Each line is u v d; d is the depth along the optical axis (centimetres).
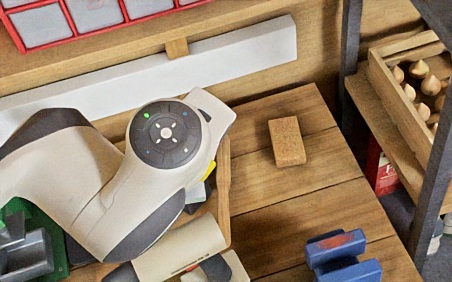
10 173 54.4
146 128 55.1
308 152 124.4
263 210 117.3
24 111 118.2
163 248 86.4
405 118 117.1
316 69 139.7
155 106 56.0
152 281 86.3
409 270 106.4
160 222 58.5
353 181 118.7
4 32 91.5
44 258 111.6
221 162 121.3
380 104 127.1
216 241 87.5
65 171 57.4
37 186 58.1
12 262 116.1
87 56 86.6
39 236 116.9
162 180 55.5
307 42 132.1
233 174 123.4
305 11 124.9
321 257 97.7
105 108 123.7
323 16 127.5
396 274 106.2
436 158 98.6
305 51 134.1
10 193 55.9
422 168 116.3
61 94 117.5
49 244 115.9
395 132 122.2
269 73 136.2
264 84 138.6
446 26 83.2
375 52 124.2
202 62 121.4
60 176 57.4
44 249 112.8
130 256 58.8
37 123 58.2
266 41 122.0
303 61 136.4
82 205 57.1
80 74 120.9
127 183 55.9
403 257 107.9
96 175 57.7
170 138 55.2
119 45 86.8
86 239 58.1
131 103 124.6
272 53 125.1
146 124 55.2
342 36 126.3
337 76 143.8
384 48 125.5
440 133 94.3
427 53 130.7
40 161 57.2
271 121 127.0
